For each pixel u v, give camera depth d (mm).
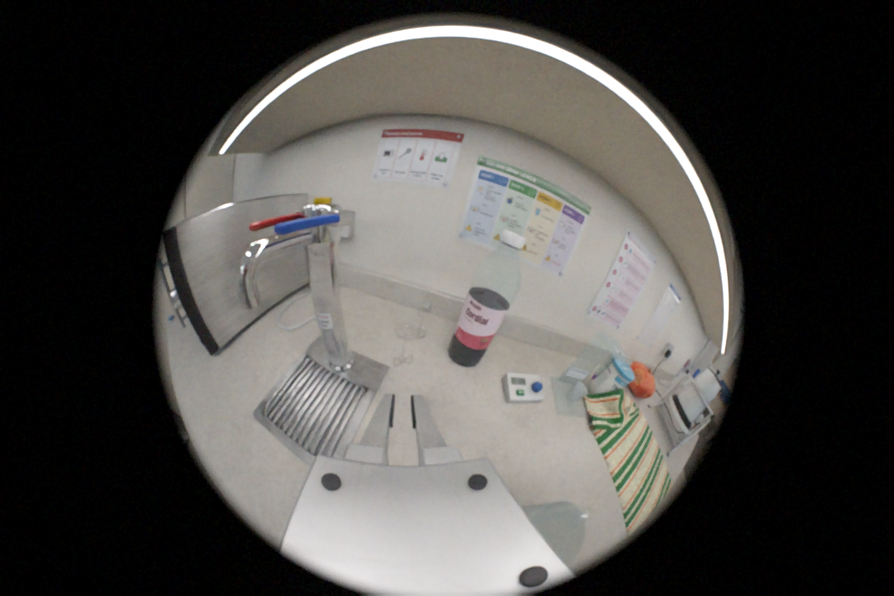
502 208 318
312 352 255
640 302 332
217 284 110
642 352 423
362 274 441
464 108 174
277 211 211
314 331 298
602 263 321
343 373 249
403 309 457
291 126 134
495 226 343
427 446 59
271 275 260
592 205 258
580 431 234
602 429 228
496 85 91
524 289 409
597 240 297
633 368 368
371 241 408
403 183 319
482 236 360
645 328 366
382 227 384
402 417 222
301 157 264
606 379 293
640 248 256
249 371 153
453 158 274
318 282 156
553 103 86
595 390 317
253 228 70
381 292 461
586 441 210
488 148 250
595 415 260
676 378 454
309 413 168
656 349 395
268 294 263
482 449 202
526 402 288
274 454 87
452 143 253
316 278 153
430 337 394
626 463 129
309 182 318
